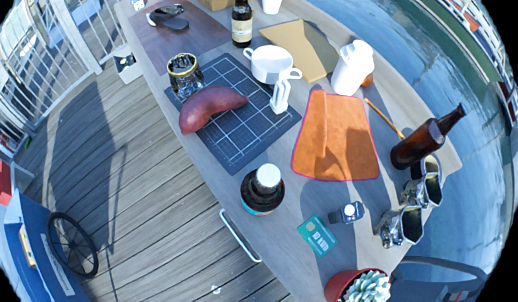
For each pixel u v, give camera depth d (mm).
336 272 354
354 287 252
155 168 1317
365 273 284
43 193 1165
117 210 1188
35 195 1142
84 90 1612
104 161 1323
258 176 245
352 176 437
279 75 475
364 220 398
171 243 1129
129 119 1465
